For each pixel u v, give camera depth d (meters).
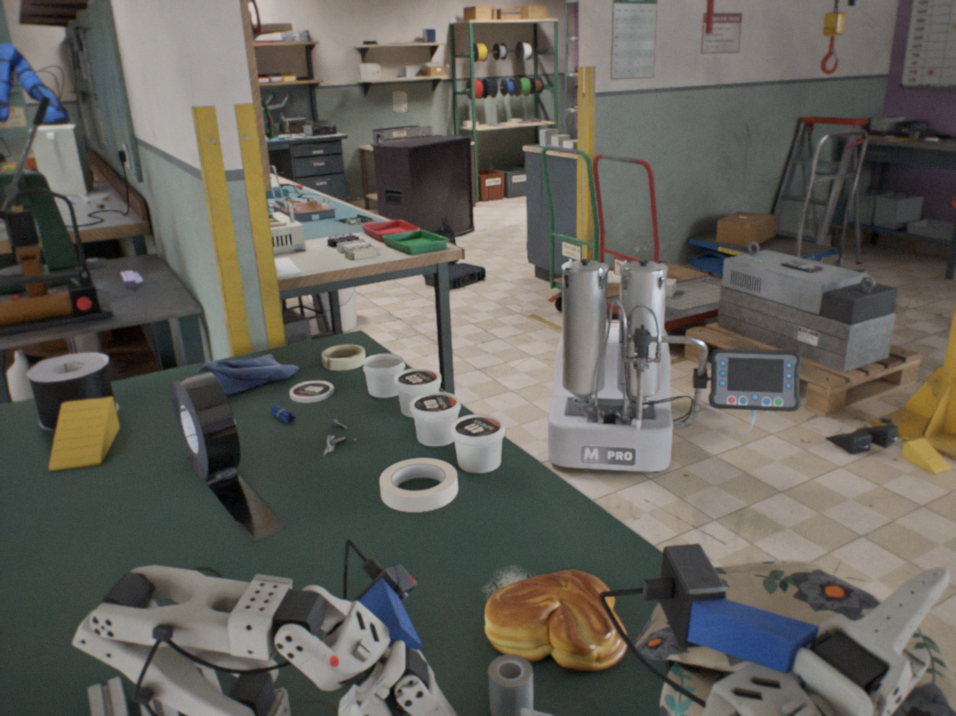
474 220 6.997
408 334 4.190
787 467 2.734
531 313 4.451
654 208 3.451
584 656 0.785
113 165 3.595
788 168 5.089
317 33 6.945
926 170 5.277
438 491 1.096
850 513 2.452
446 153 6.077
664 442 2.660
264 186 1.722
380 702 0.535
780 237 4.775
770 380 2.521
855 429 2.982
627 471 2.750
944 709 0.507
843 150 5.235
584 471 2.761
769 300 3.408
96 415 1.314
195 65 1.581
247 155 1.684
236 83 1.630
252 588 0.551
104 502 1.145
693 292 4.086
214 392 1.147
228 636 0.527
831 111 5.190
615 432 2.660
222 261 1.725
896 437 2.835
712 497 2.571
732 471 2.723
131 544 1.042
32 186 2.236
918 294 4.529
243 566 0.988
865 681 0.381
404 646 0.568
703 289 4.130
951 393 2.839
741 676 0.407
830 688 0.389
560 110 8.448
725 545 2.321
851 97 5.248
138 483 1.194
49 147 3.239
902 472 2.672
